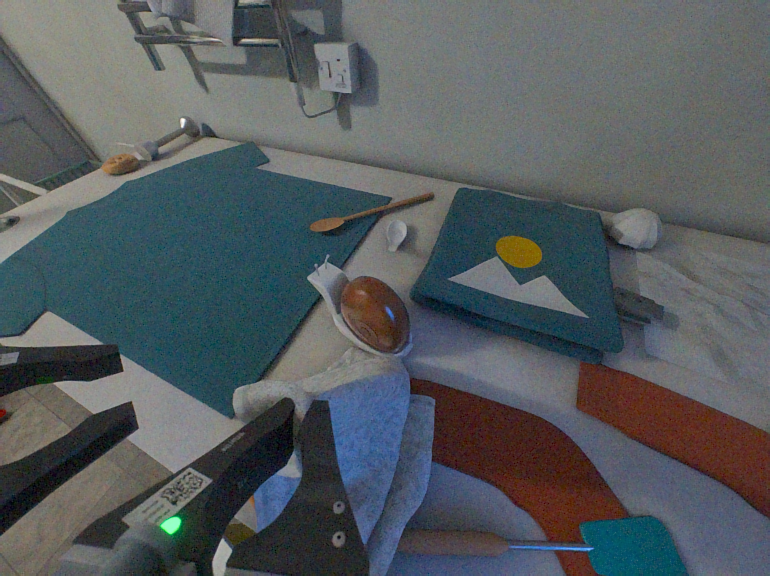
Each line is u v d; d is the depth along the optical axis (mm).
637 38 412
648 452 296
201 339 401
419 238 544
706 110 435
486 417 321
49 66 1041
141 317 430
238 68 725
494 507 270
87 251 541
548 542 242
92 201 674
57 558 825
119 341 402
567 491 273
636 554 237
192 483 99
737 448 291
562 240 474
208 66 757
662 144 487
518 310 374
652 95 449
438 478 287
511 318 368
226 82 771
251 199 648
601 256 437
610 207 597
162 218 608
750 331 387
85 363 192
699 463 284
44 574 802
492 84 529
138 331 413
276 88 722
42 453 147
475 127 595
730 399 328
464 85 549
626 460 292
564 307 379
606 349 338
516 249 464
